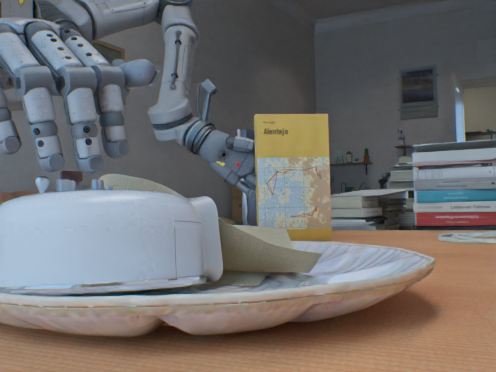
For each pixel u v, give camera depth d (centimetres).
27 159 357.2
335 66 828.5
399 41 787.0
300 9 781.1
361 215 155.4
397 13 786.8
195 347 26.6
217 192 569.1
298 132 91.2
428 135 766.3
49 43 31.4
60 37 33.7
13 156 347.7
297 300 24.4
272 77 701.9
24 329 31.4
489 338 26.9
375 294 26.8
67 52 31.1
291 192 90.6
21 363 24.6
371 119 802.3
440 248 74.2
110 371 23.1
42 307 23.7
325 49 836.1
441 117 759.2
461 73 748.9
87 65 32.4
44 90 29.4
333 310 27.0
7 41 30.6
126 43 449.8
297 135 91.1
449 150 172.1
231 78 605.5
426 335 27.8
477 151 163.2
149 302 23.1
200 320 24.1
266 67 687.1
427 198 146.8
